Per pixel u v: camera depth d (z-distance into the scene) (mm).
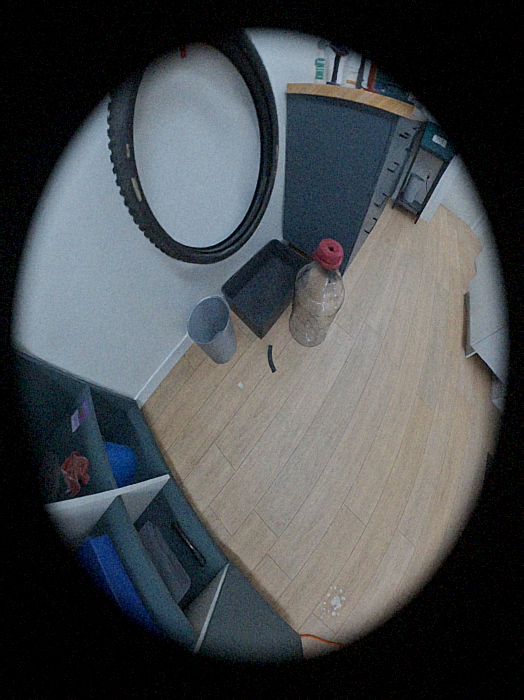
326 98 451
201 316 871
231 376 939
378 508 613
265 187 702
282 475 730
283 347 985
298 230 1064
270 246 1131
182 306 831
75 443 409
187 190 529
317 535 607
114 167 287
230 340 850
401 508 590
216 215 699
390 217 1531
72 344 429
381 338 959
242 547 609
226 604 338
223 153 541
